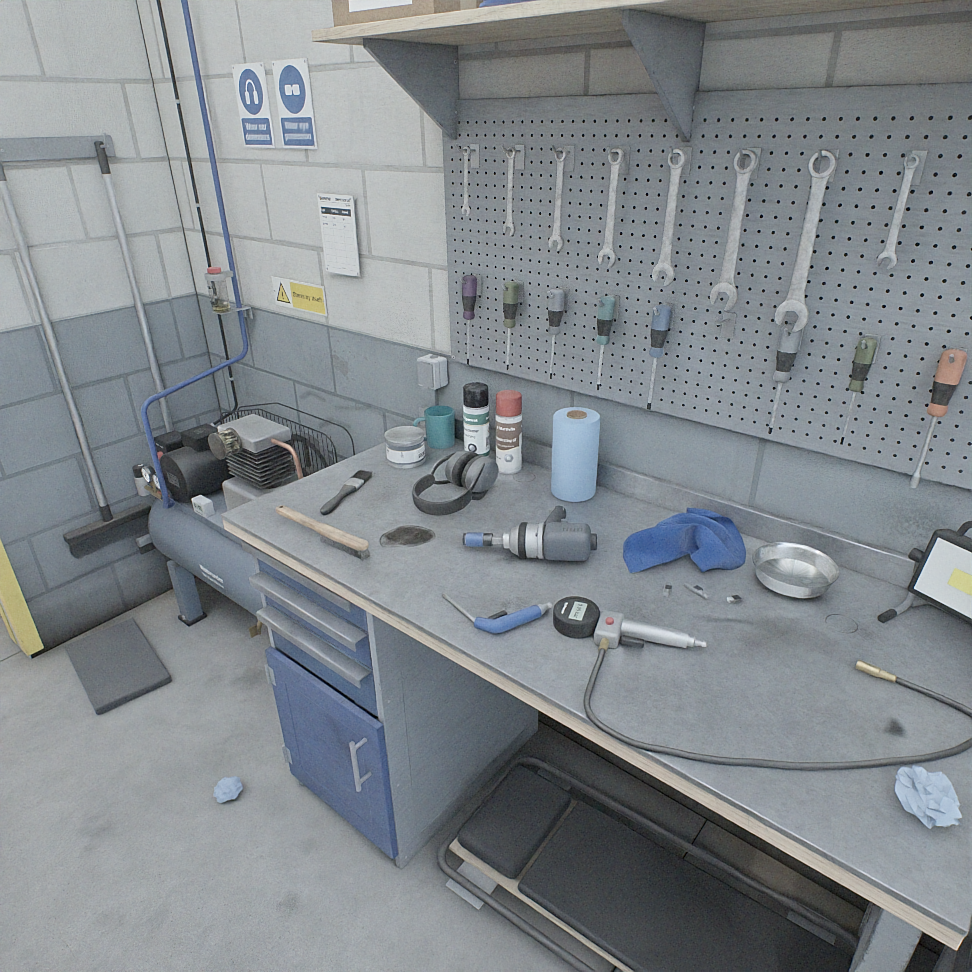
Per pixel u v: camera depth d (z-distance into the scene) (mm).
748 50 1167
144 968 1587
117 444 2526
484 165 1558
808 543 1398
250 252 2276
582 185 1425
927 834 864
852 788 924
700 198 1286
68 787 2022
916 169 1064
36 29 2001
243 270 2339
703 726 1021
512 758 2090
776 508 1437
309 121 1876
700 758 961
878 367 1200
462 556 1424
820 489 1364
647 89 1293
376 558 1423
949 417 1160
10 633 2551
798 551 1369
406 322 1933
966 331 1101
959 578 1130
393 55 1386
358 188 1860
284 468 2155
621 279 1447
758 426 1376
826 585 1249
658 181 1323
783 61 1141
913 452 1215
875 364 1202
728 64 1193
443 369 1878
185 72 2146
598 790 1987
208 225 2374
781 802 907
